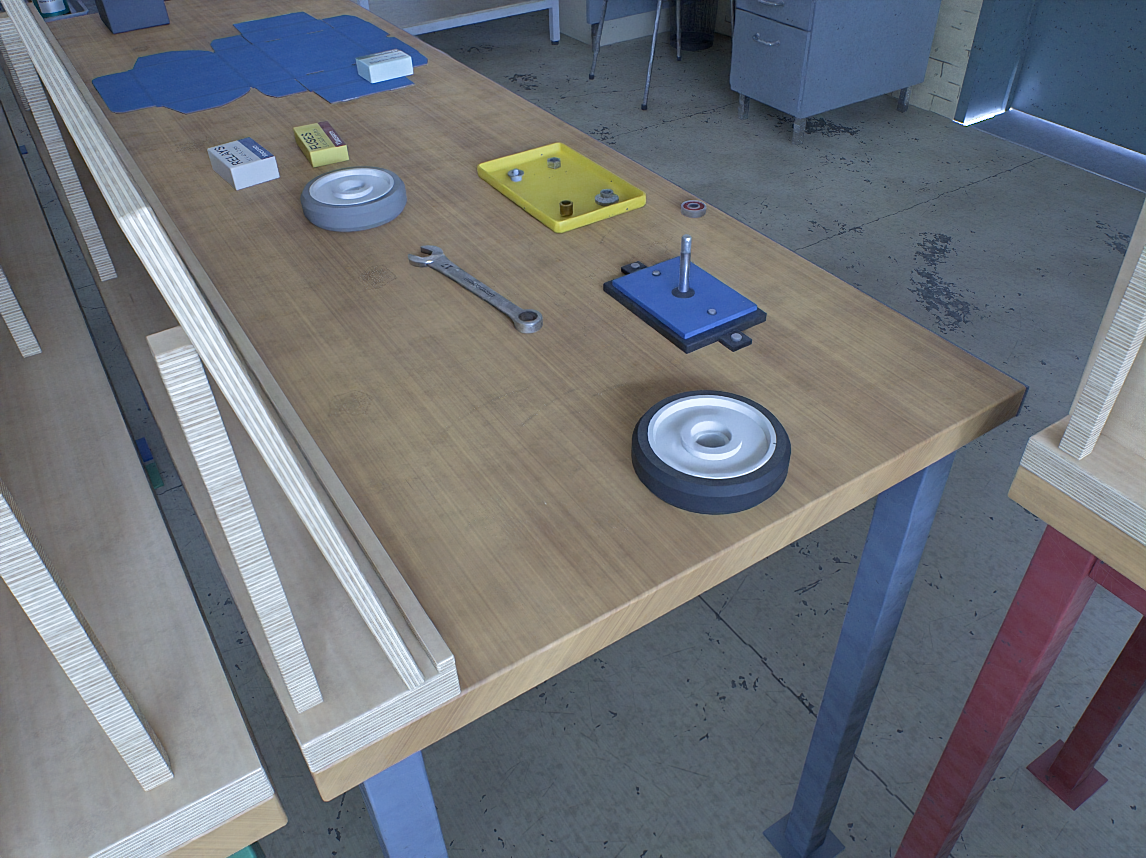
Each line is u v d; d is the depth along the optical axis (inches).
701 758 58.65
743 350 33.06
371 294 36.75
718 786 57.12
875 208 118.55
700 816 55.63
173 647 21.90
